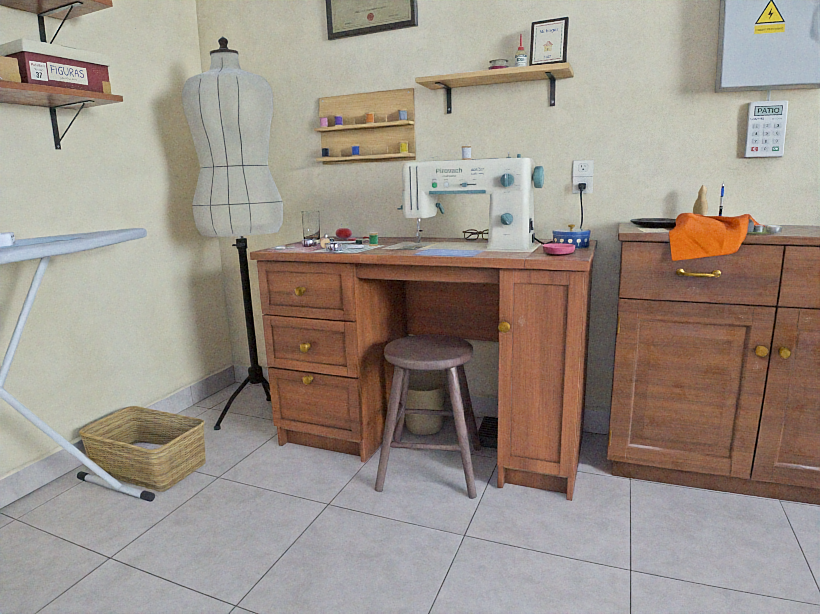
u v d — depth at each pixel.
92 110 1.825
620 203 1.785
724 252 1.364
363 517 1.547
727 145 1.622
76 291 1.820
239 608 1.208
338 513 1.569
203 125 1.834
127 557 1.383
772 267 1.357
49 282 1.724
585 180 1.805
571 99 1.766
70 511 1.589
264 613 1.193
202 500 1.646
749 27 1.447
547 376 1.515
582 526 1.467
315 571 1.328
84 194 1.823
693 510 1.509
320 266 1.709
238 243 2.016
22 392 1.656
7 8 1.517
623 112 1.714
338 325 1.737
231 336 2.597
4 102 1.523
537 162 1.858
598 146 1.769
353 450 1.903
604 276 1.862
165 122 2.138
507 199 1.615
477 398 2.158
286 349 1.853
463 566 1.331
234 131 1.855
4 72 1.337
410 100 1.963
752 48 1.457
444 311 2.067
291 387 1.885
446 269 1.582
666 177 1.712
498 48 1.815
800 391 1.401
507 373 1.551
